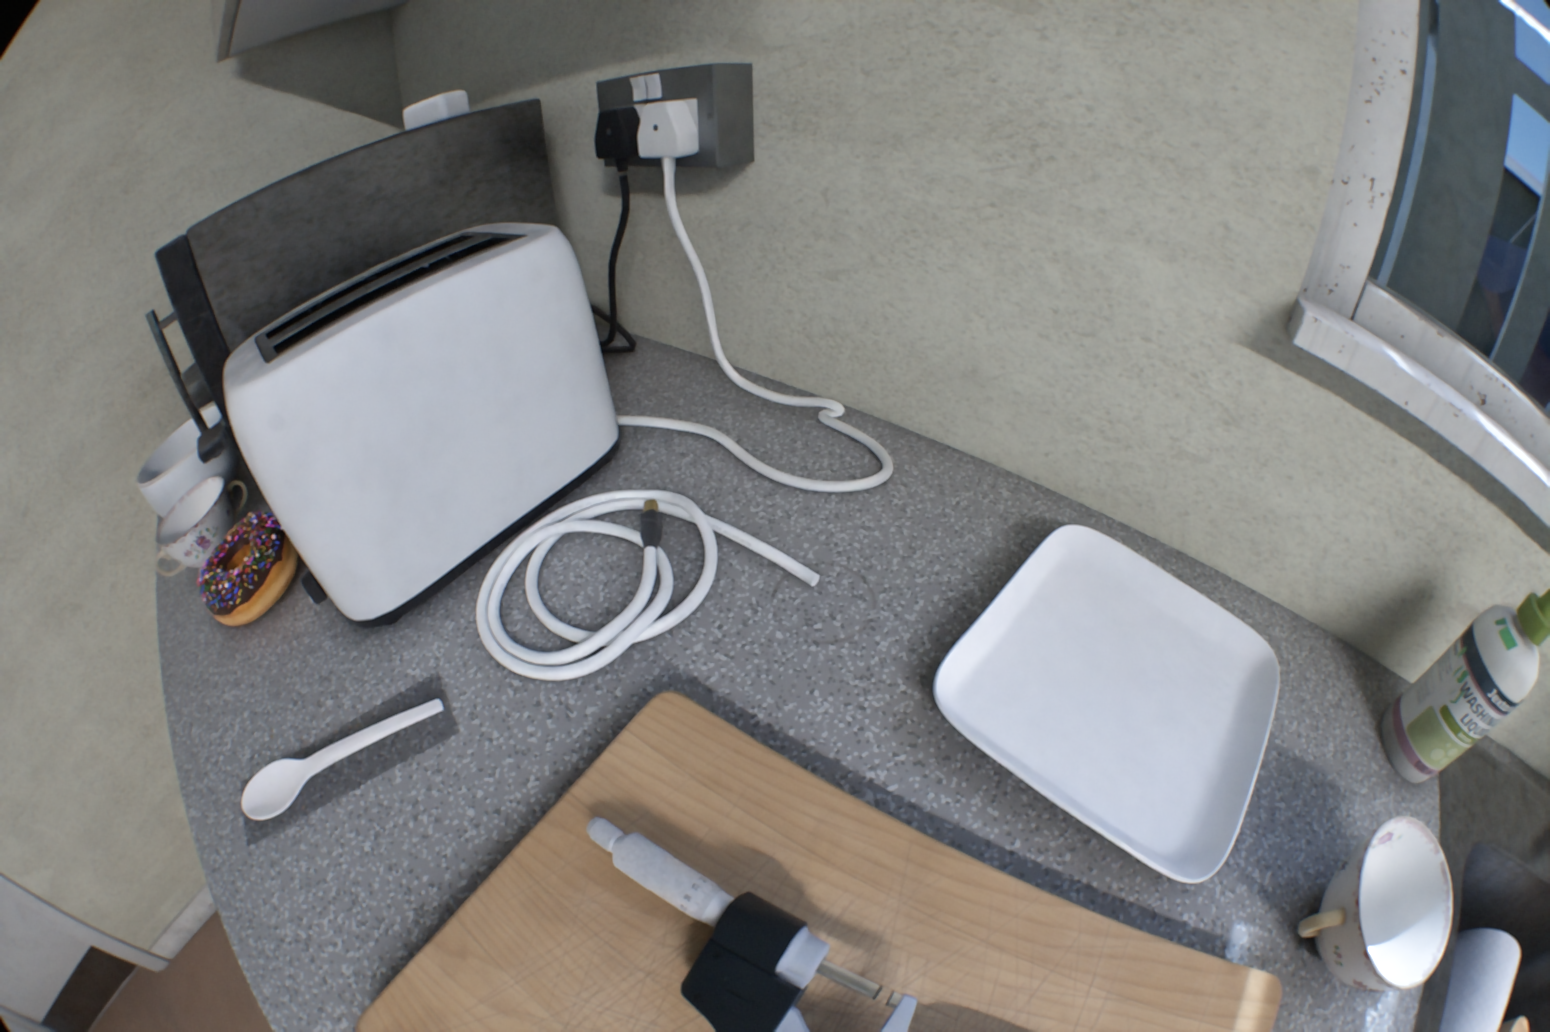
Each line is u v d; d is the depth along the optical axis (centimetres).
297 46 39.3
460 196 39.9
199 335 25.1
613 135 37.4
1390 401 20.5
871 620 33.0
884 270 39.6
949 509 40.0
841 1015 16.4
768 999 15.2
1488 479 16.4
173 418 51.6
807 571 34.6
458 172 38.3
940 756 26.8
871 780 26.0
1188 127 20.7
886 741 27.5
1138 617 31.7
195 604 31.8
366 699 27.8
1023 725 27.0
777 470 41.9
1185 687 27.8
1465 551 19.4
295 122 47.7
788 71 32.5
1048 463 40.9
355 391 23.5
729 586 34.9
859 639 32.1
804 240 41.9
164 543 30.5
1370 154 14.9
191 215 40.7
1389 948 12.1
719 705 29.0
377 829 22.2
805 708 28.9
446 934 17.4
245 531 32.0
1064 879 21.6
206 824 19.3
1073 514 39.7
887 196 35.5
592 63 40.3
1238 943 17.3
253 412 19.6
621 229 44.8
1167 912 19.4
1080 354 34.2
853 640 32.0
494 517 35.1
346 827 21.9
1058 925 18.4
